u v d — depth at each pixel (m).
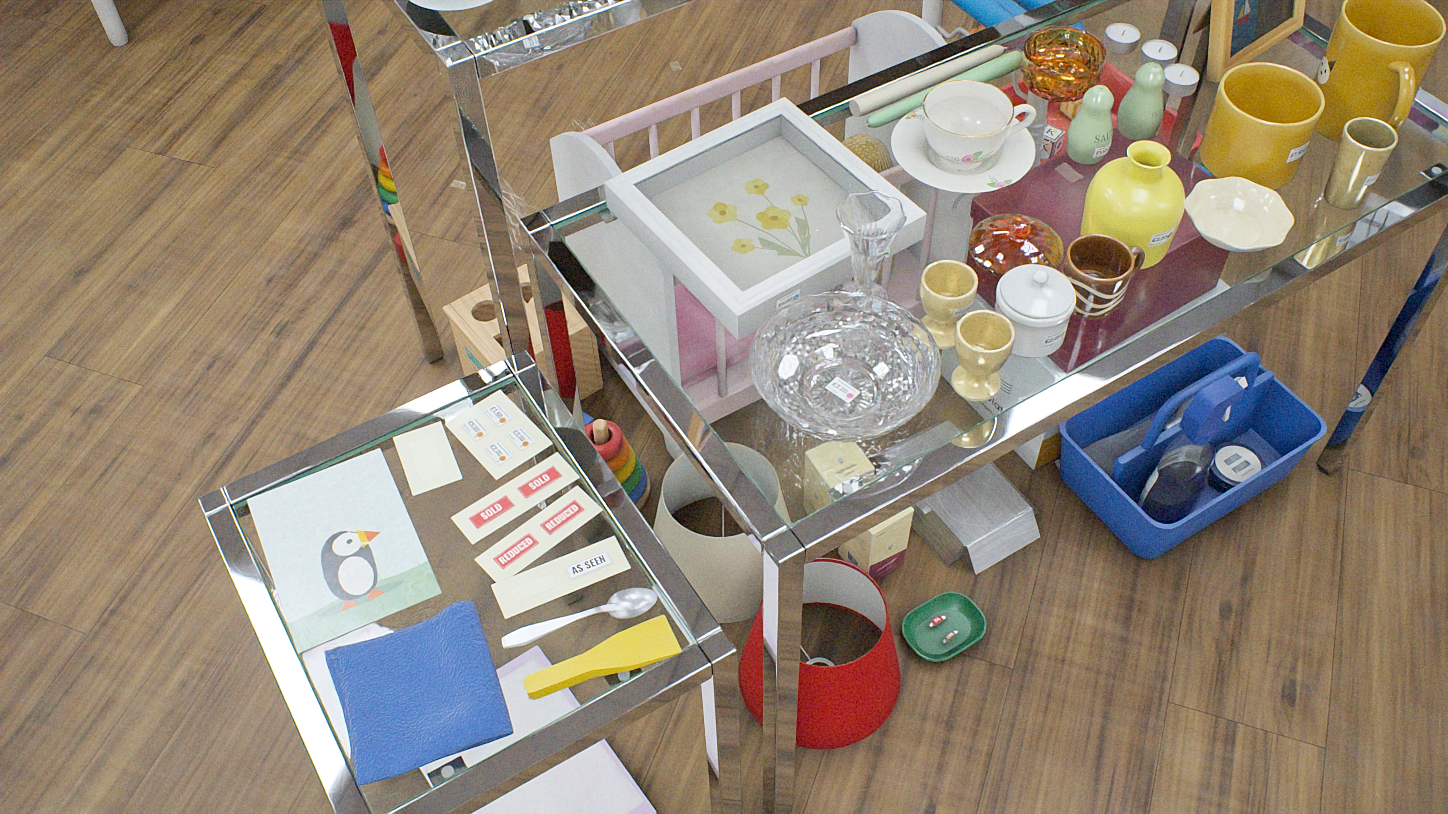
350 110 1.524
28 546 1.679
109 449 1.780
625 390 1.831
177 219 2.079
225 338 1.909
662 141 2.179
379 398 1.830
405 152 2.174
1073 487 1.694
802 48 1.734
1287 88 1.261
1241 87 1.273
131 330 1.923
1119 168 1.161
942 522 1.642
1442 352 1.851
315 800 1.453
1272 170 1.236
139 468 1.758
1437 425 1.766
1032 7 1.661
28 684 1.550
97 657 1.573
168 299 1.963
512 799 1.428
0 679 1.555
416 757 1.003
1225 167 1.254
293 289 1.972
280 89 2.293
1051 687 1.528
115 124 2.240
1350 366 1.837
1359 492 1.697
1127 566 1.632
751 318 1.139
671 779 1.464
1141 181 1.141
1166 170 1.161
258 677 1.553
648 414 1.803
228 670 1.560
